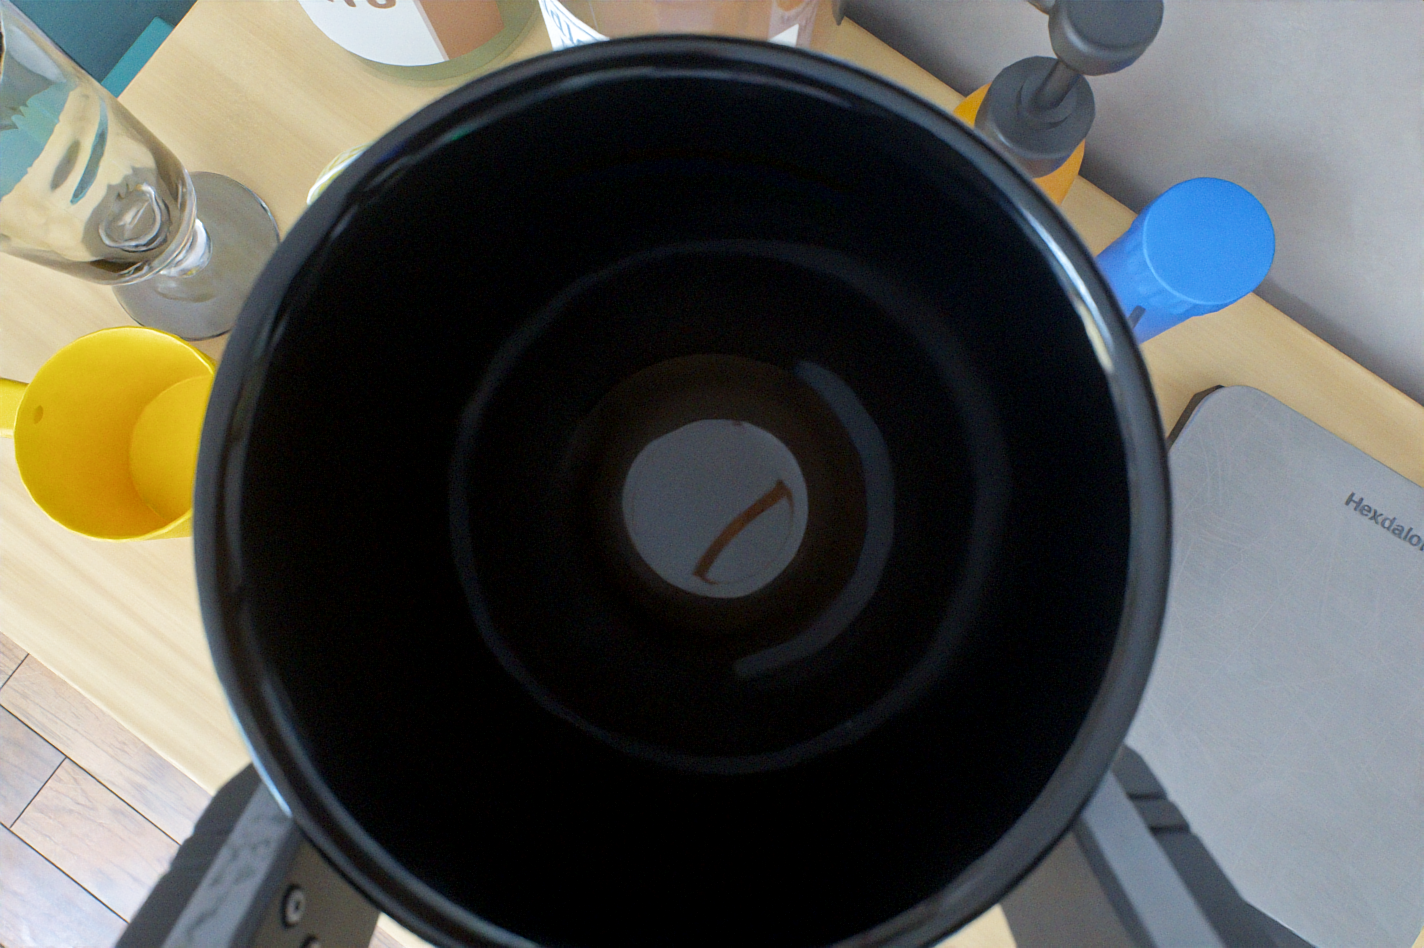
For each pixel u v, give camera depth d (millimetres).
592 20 265
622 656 137
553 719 110
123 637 369
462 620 108
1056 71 232
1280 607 334
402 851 78
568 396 133
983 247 76
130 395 363
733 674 137
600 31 265
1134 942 65
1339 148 312
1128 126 366
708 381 159
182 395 374
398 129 74
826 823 90
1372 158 307
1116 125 370
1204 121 339
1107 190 409
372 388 90
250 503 78
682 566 166
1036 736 76
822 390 137
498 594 119
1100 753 71
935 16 382
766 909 80
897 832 82
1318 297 382
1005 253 75
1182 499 338
